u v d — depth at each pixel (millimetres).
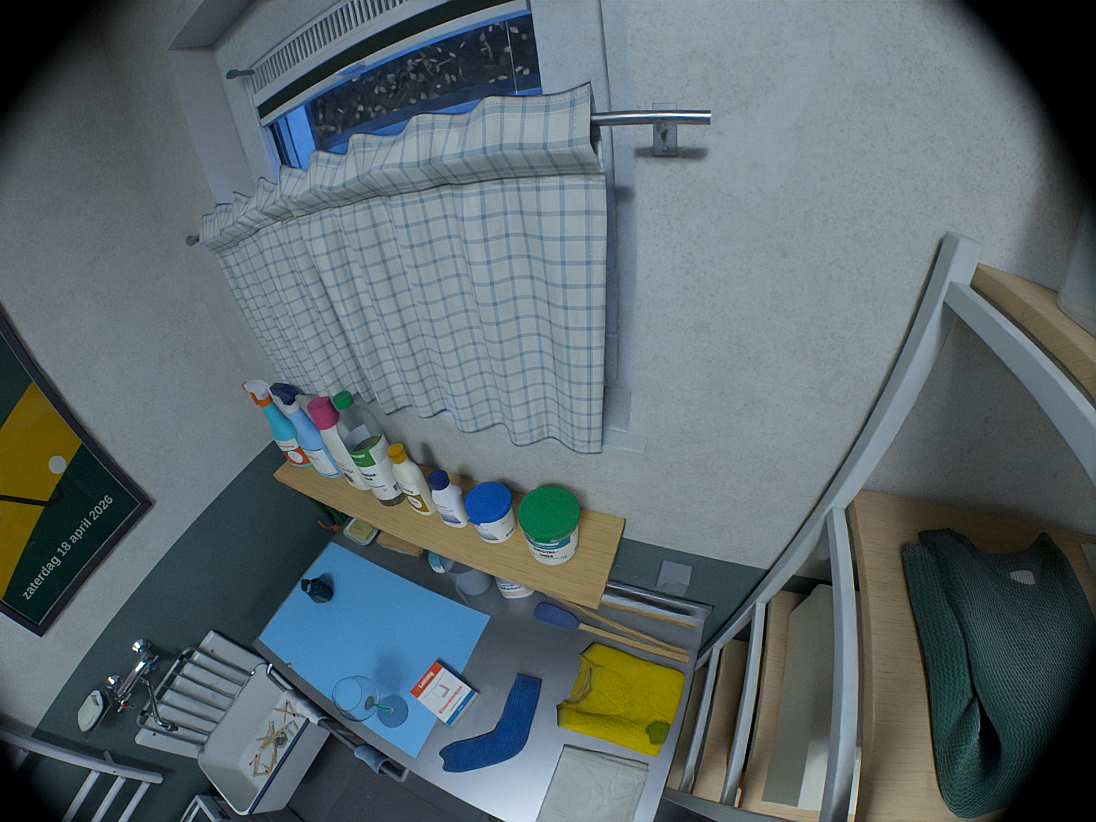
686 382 440
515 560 638
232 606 1015
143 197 574
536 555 609
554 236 325
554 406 500
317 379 670
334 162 348
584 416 467
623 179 393
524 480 722
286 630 894
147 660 656
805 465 435
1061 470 219
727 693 720
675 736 620
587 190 291
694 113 210
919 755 165
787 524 516
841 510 399
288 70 394
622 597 873
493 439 675
